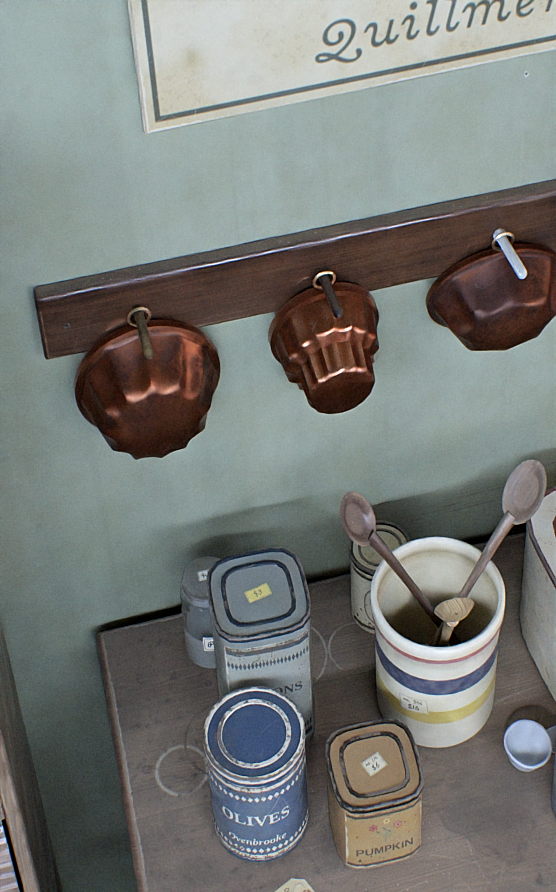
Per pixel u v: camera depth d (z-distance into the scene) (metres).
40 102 1.649
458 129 1.789
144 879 1.872
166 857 1.888
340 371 1.817
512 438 2.107
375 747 1.841
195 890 1.859
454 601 1.754
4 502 1.971
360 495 1.879
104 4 1.599
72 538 2.035
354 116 1.747
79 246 1.768
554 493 1.985
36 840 2.005
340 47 1.669
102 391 1.824
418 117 1.767
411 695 1.909
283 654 1.860
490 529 2.205
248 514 2.081
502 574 2.133
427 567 1.967
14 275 1.771
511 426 2.093
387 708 1.966
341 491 2.094
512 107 1.787
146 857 1.890
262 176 1.767
